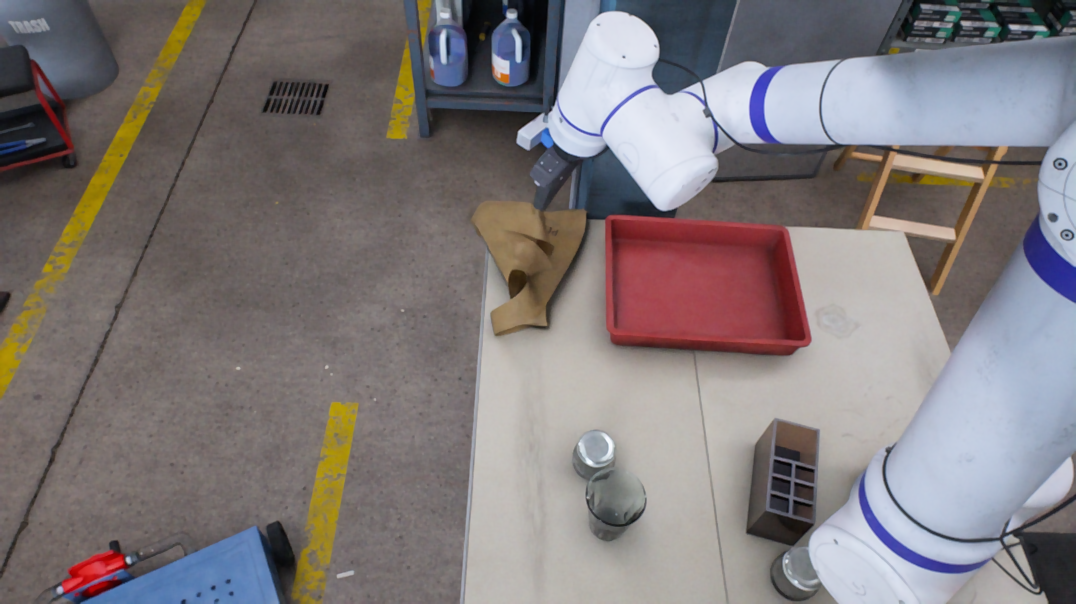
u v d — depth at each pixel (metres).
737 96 0.928
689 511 1.141
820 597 1.072
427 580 1.999
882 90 0.753
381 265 2.653
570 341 1.323
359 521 2.087
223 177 2.883
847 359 1.327
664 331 1.341
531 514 1.127
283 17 3.551
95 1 3.557
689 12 1.123
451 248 2.717
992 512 0.717
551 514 1.128
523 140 1.092
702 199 2.933
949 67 0.697
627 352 1.314
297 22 3.531
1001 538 0.758
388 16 3.597
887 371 1.315
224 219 2.752
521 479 1.160
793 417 1.250
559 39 3.036
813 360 1.322
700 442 1.214
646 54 0.903
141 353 2.386
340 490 2.140
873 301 1.411
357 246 2.702
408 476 2.175
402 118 3.145
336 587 1.977
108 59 3.145
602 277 1.416
